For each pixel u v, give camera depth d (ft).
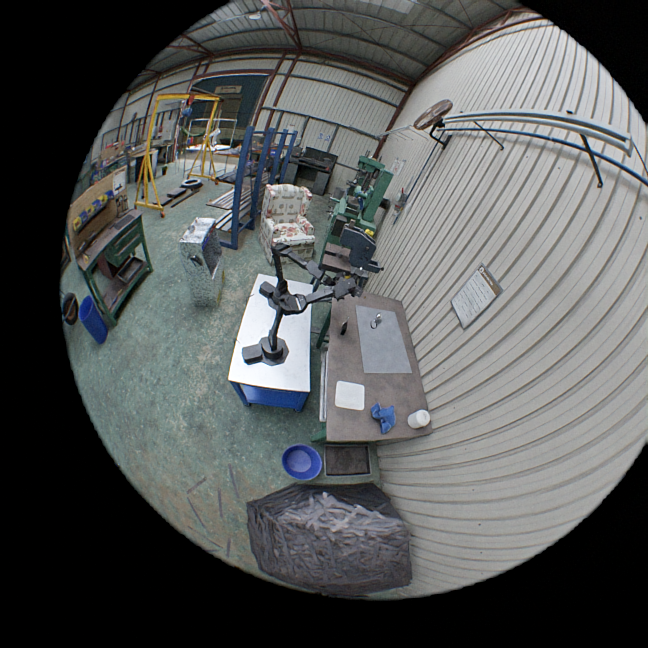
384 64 10.252
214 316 5.189
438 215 5.004
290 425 4.072
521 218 2.509
